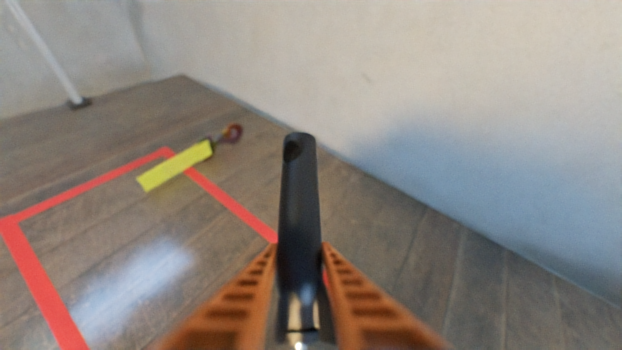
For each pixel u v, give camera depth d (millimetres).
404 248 524
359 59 666
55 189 530
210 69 1152
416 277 477
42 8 1121
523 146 538
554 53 433
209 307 82
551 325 438
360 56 660
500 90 510
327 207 584
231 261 457
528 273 513
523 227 635
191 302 397
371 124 756
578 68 424
